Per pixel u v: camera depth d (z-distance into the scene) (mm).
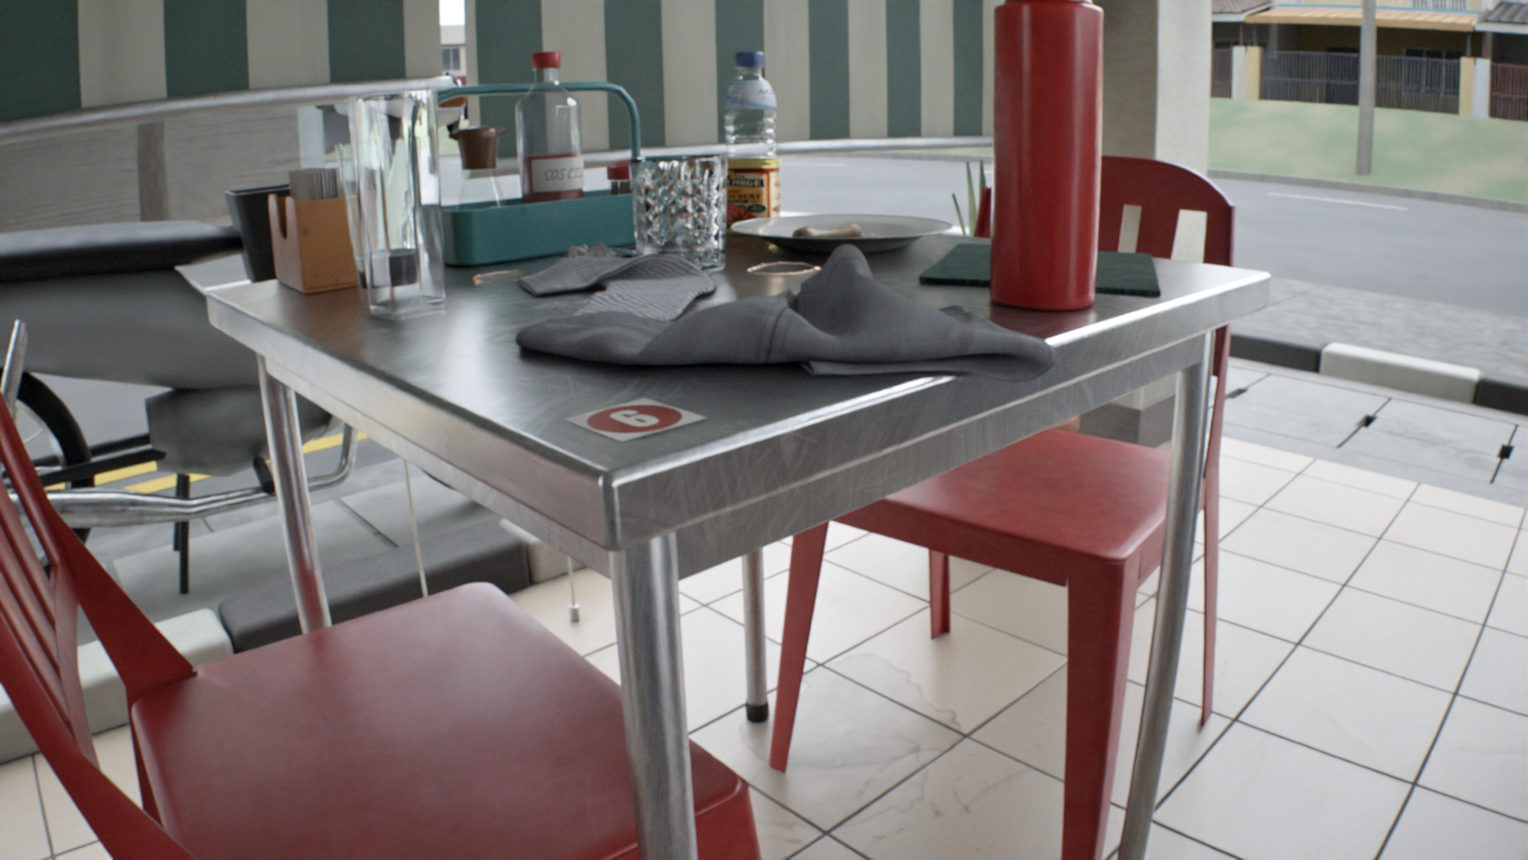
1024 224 632
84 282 1621
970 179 2052
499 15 1428
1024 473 1238
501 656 823
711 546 457
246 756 663
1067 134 608
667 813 466
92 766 374
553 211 938
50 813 1118
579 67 1547
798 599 1261
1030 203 626
